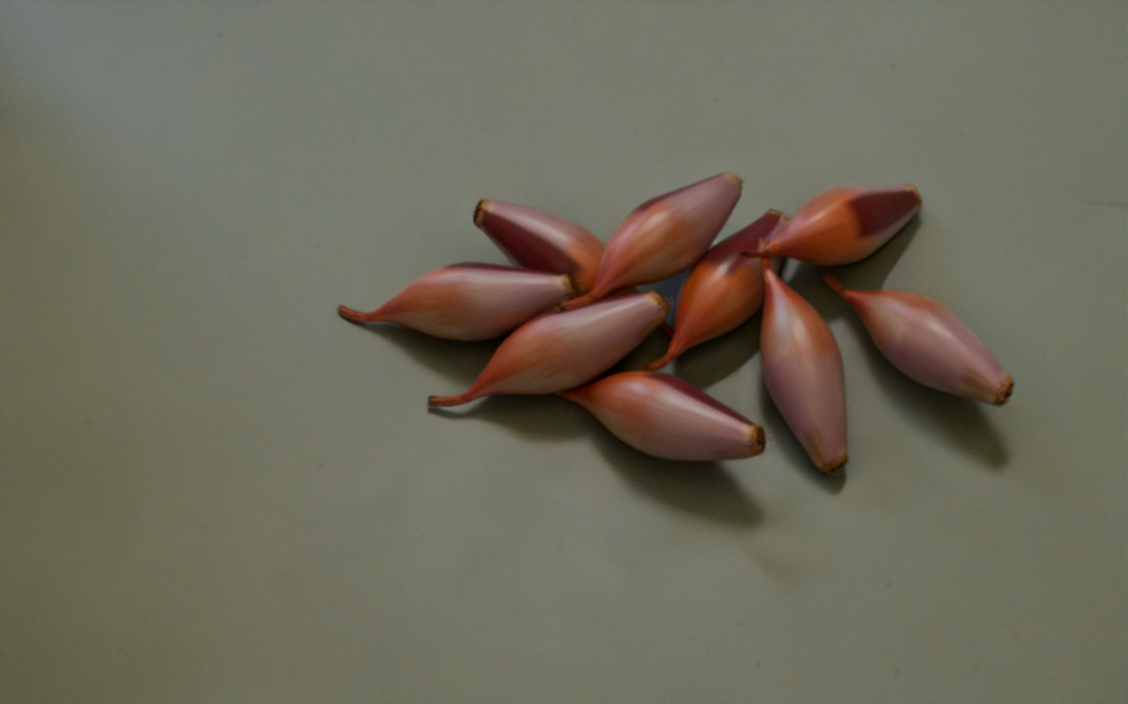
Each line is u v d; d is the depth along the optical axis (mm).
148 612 1054
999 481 1092
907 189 1173
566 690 1030
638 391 1078
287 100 1236
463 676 1034
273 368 1134
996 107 1230
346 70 1248
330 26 1268
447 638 1046
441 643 1044
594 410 1099
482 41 1260
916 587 1059
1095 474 1093
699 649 1041
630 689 1030
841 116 1226
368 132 1222
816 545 1072
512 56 1253
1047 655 1037
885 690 1028
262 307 1156
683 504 1086
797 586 1060
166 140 1221
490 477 1096
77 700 1028
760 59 1250
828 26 1265
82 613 1054
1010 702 1023
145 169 1209
